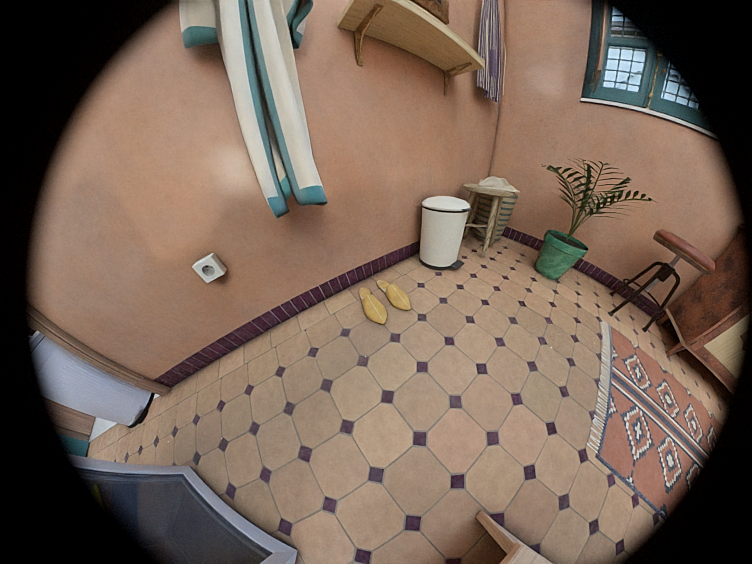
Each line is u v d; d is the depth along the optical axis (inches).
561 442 8.31
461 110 20.51
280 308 22.82
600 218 20.29
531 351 17.13
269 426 12.42
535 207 33.43
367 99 12.92
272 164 9.06
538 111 18.51
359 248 26.90
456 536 4.75
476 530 4.80
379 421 13.57
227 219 12.21
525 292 25.79
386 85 12.53
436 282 29.85
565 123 15.84
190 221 9.48
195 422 10.38
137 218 5.19
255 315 20.31
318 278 24.85
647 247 12.39
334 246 23.54
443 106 18.36
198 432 9.60
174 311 11.30
